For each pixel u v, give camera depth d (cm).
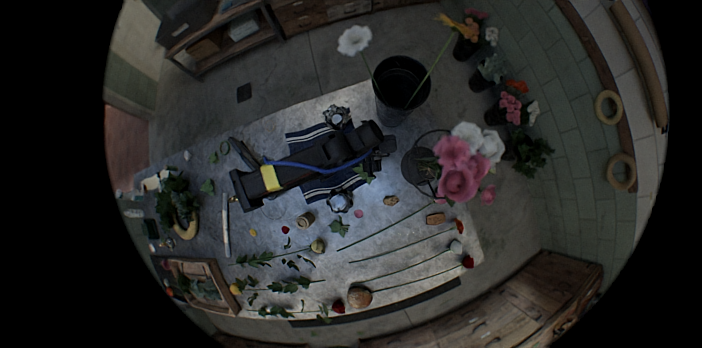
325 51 184.5
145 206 48.5
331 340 101.8
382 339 99.6
